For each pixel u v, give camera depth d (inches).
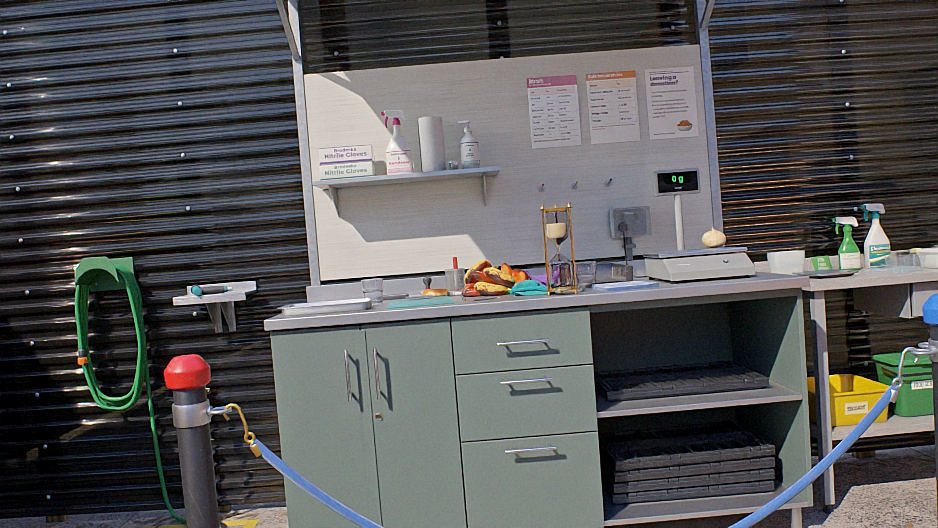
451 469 93.75
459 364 93.32
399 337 93.18
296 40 118.38
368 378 93.19
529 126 119.19
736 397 95.96
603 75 118.91
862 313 122.54
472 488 93.84
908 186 124.73
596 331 118.88
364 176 112.90
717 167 119.33
